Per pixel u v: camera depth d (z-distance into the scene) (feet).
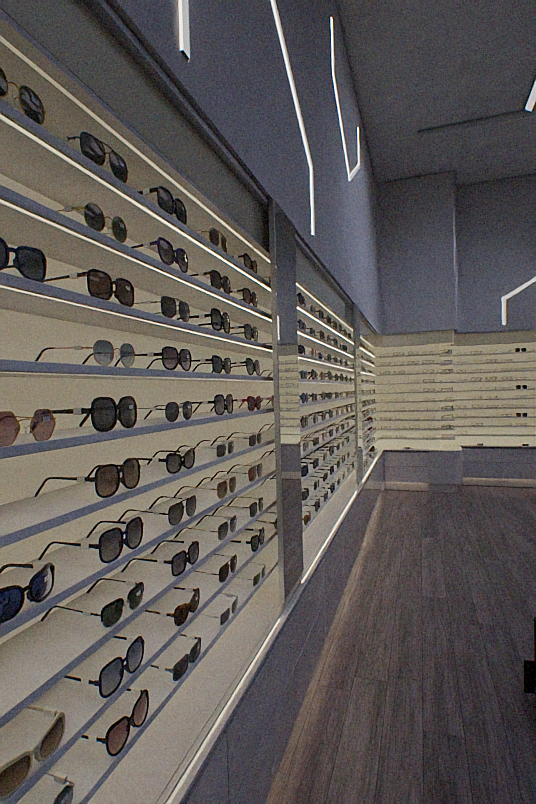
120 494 2.847
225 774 3.665
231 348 5.486
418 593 9.799
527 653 7.501
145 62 3.066
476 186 19.613
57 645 2.582
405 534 13.748
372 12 10.550
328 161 9.046
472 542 12.880
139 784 3.097
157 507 4.071
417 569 11.088
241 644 4.785
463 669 7.128
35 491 2.873
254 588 5.095
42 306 2.621
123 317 3.073
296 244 7.003
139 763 3.274
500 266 19.424
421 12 10.586
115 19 2.723
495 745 5.604
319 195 8.142
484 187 19.516
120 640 3.354
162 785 3.084
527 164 18.088
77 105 2.769
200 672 4.324
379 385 20.318
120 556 2.861
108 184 2.832
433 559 11.699
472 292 19.806
